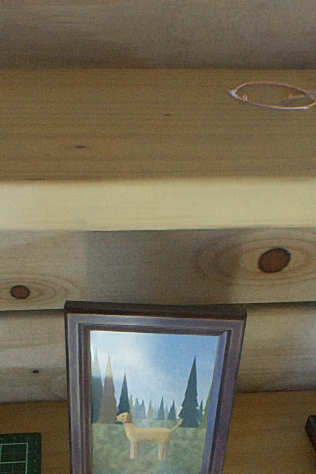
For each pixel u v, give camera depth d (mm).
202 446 472
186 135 294
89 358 425
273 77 391
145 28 394
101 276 522
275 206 262
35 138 285
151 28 394
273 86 373
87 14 384
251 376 616
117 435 469
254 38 405
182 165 262
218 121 313
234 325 400
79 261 507
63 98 340
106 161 263
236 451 559
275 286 553
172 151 275
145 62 413
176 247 505
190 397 446
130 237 494
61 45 398
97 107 328
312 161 270
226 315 399
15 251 493
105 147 277
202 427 461
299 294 568
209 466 475
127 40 399
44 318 565
